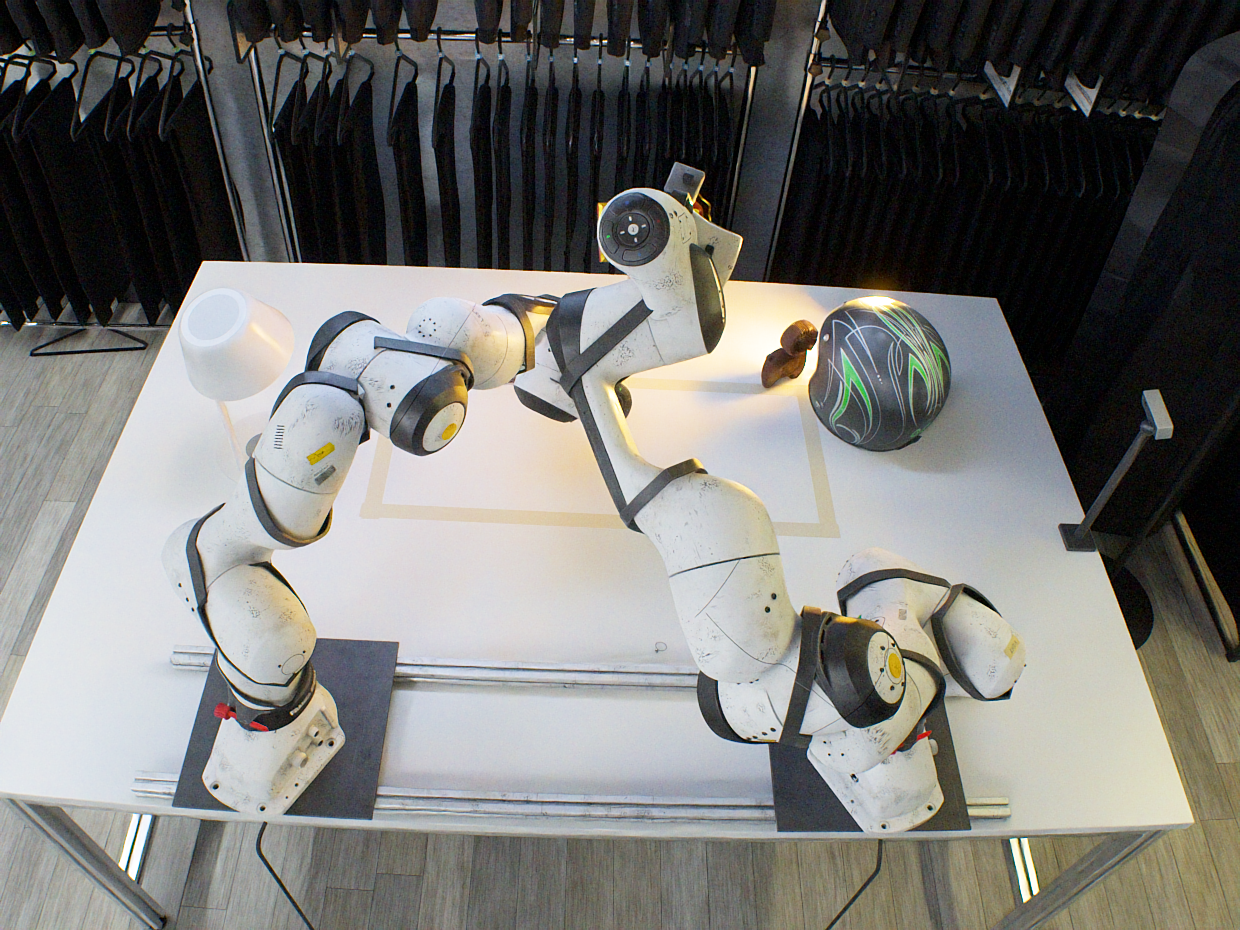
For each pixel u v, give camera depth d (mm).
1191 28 1890
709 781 1437
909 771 1336
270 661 1093
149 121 2328
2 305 2744
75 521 2636
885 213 2545
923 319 1808
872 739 963
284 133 2345
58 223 2619
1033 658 1609
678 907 2049
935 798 1387
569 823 1382
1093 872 1616
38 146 2370
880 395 1765
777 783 1402
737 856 2132
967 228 2546
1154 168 1996
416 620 1595
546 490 1797
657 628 1612
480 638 1580
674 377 2020
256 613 1100
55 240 2609
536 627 1600
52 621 1544
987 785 1451
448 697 1506
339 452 1086
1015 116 2722
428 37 2269
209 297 1558
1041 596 1697
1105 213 2467
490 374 1254
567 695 1521
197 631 1553
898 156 2425
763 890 2083
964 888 2100
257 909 1985
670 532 904
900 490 1847
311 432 1063
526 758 1446
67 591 1585
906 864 2134
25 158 2400
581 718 1495
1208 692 2467
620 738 1477
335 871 2054
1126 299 2113
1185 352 2021
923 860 2141
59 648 1512
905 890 2093
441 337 1169
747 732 958
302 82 2472
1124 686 1578
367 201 2559
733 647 869
